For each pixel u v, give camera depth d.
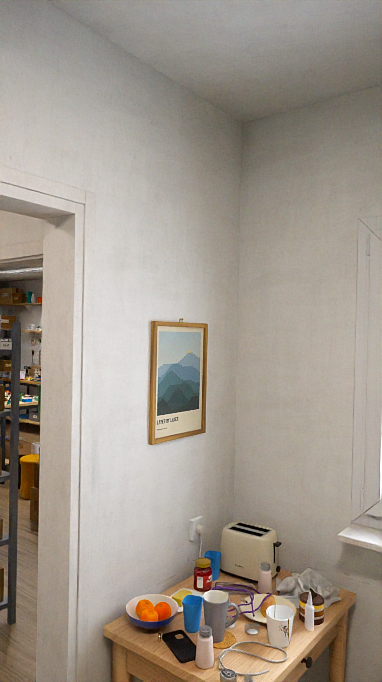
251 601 1.882
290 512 2.205
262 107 2.194
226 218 2.280
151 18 1.591
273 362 2.257
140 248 1.854
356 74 1.904
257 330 2.307
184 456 2.084
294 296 2.197
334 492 2.086
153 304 1.916
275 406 2.251
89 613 1.704
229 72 1.908
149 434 1.910
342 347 2.067
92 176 1.670
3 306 10.063
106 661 1.770
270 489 2.264
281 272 2.235
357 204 2.032
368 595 2.001
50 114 1.537
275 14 1.559
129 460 1.835
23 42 1.460
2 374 8.956
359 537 1.896
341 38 1.677
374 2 1.494
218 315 2.249
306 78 1.941
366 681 2.004
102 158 1.702
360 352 2.023
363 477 2.014
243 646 1.641
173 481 2.032
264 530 2.164
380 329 1.955
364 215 2.015
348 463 2.051
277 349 2.246
